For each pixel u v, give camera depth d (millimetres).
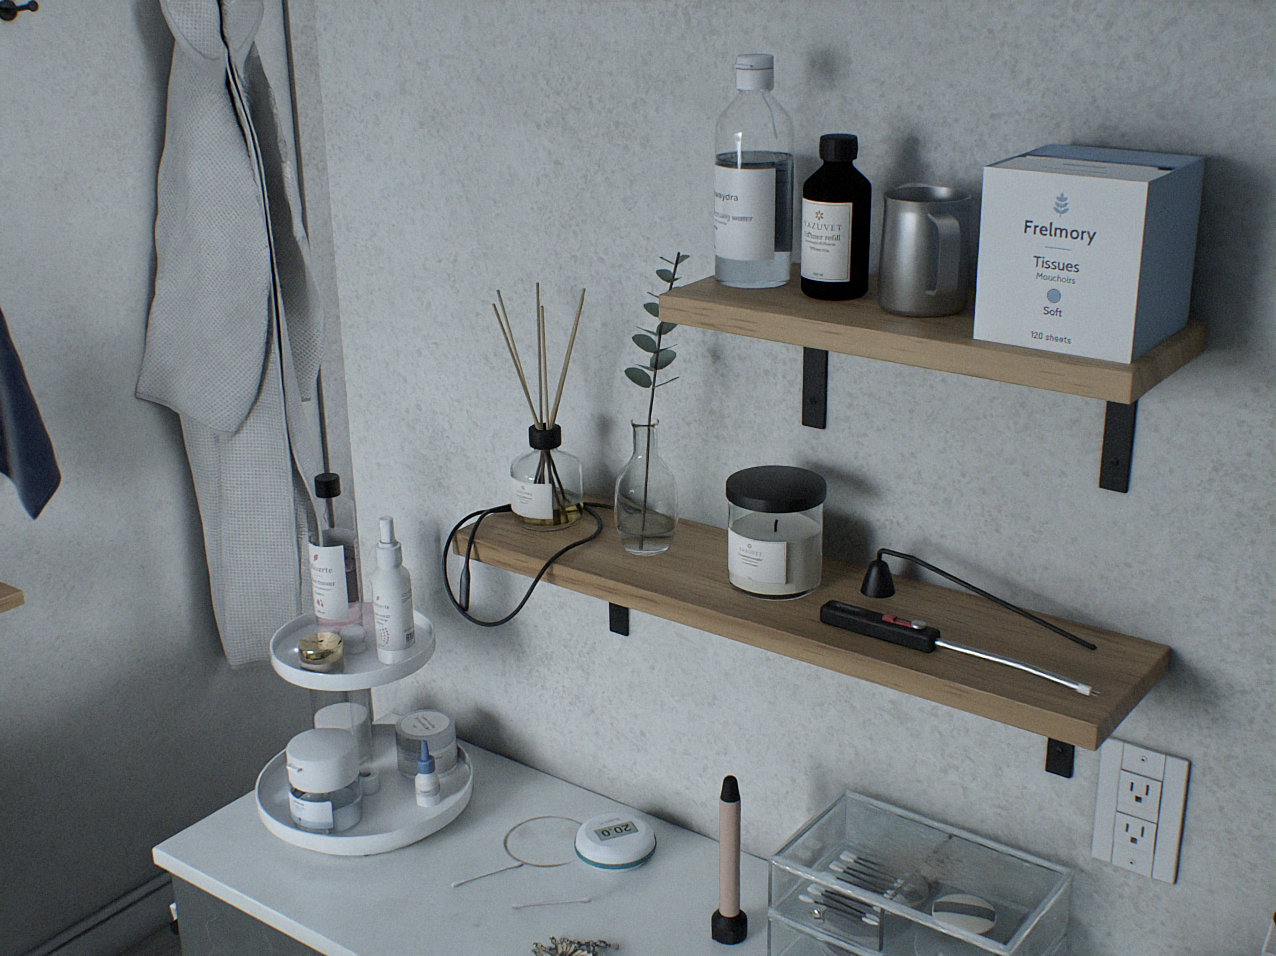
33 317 2424
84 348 2508
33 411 2338
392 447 1714
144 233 2555
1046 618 1282
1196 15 1085
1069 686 1166
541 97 1449
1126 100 1130
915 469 1326
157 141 2540
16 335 2407
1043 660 1215
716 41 1320
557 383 1542
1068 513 1253
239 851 1590
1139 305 1040
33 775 2592
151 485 2667
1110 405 1201
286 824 1593
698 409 1446
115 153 2482
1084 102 1149
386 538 1530
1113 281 1039
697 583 1358
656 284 1433
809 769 1493
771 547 1301
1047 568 1279
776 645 1278
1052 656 1221
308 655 1530
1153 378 1066
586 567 1393
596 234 1458
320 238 2841
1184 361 1114
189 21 2441
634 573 1379
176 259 2558
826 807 1494
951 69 1203
